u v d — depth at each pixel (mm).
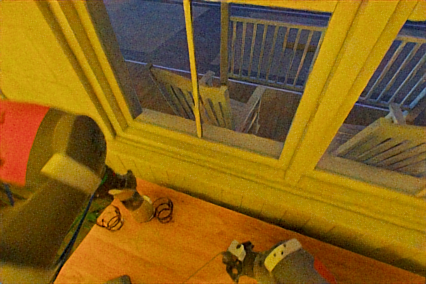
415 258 772
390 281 717
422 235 662
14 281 211
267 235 821
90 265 749
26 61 754
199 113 736
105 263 753
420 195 651
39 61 727
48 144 282
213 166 832
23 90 921
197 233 826
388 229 675
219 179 804
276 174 768
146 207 667
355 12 383
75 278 721
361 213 708
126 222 856
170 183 1069
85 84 734
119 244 797
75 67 683
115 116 853
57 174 264
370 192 708
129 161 1046
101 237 815
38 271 230
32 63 750
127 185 551
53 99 885
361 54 392
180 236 818
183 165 850
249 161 809
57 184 262
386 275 729
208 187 947
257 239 811
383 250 810
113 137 930
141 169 1066
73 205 280
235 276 636
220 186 797
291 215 865
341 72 427
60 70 702
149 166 1008
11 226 224
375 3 335
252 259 603
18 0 547
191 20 511
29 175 284
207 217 871
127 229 836
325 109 499
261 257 571
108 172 457
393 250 785
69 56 656
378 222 691
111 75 740
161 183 1107
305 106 559
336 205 725
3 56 783
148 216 680
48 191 254
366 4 340
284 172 774
